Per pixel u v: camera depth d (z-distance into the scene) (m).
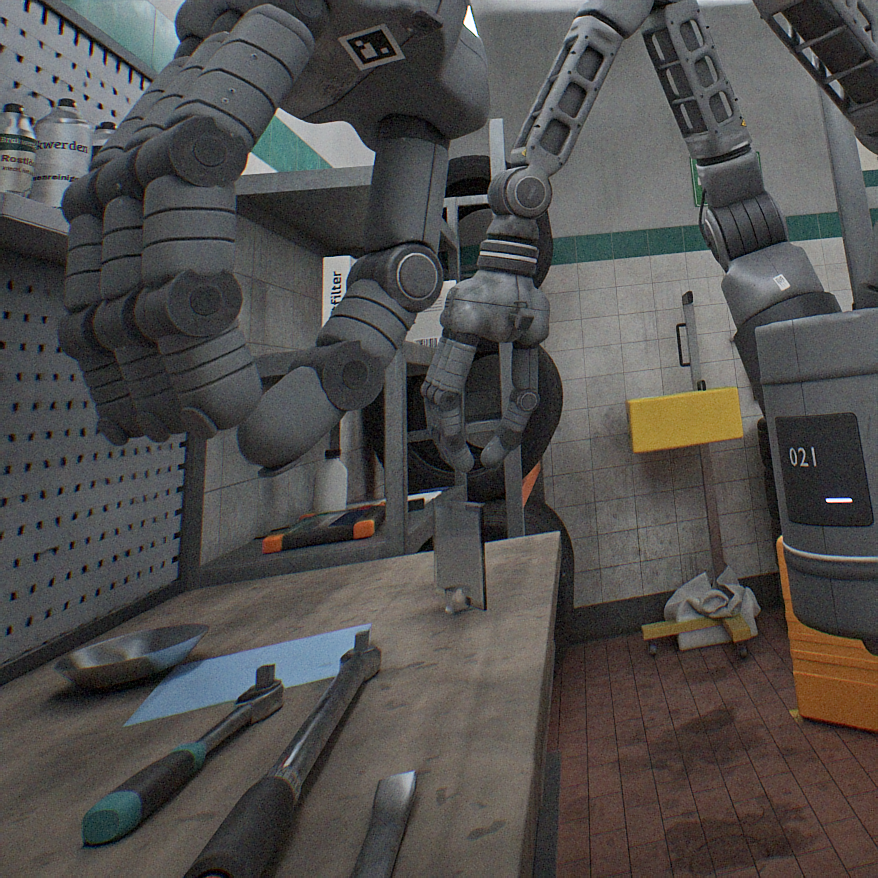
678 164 4.481
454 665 0.811
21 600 0.993
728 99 1.355
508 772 0.566
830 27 0.937
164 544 1.337
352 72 0.390
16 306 1.022
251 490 1.758
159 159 0.281
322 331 0.362
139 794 0.558
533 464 2.717
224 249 0.286
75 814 0.586
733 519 3.959
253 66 0.310
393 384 1.584
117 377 0.312
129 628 1.154
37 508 1.034
